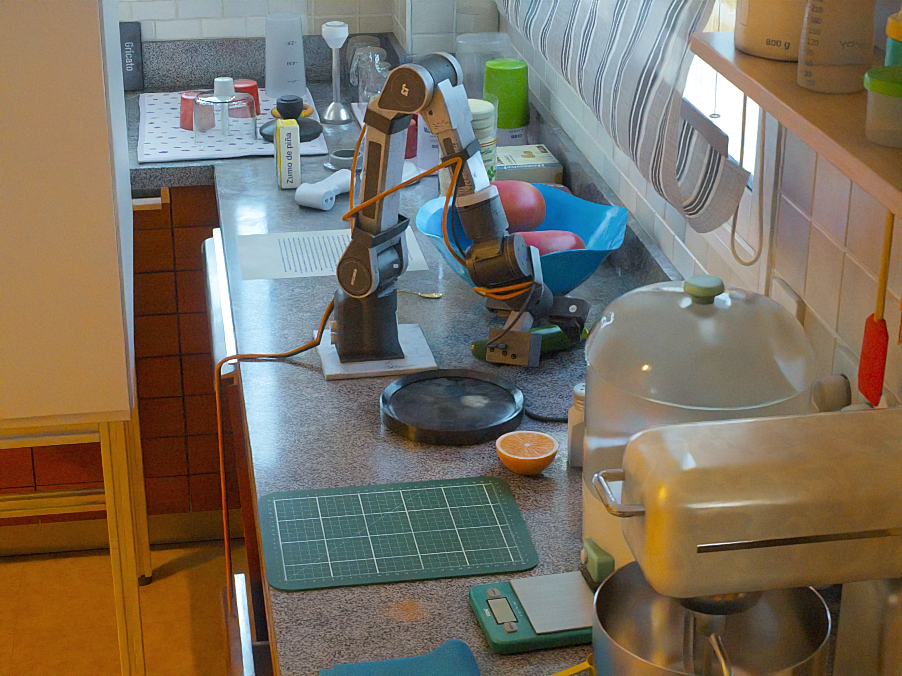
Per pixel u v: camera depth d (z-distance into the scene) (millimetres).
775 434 1367
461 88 2168
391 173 2236
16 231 2245
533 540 1896
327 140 3329
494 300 2341
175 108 3525
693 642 1532
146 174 3169
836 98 1483
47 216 2245
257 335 2430
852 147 1346
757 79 1542
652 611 1520
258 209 2943
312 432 2143
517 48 3410
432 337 2426
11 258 2259
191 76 3704
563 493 1997
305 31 3728
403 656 1683
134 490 3336
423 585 1807
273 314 2503
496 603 1742
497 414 2157
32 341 2310
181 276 3282
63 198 2239
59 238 2259
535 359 2260
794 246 1936
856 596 1450
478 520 1931
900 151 1337
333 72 3413
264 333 2437
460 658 1644
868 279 1731
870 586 1418
